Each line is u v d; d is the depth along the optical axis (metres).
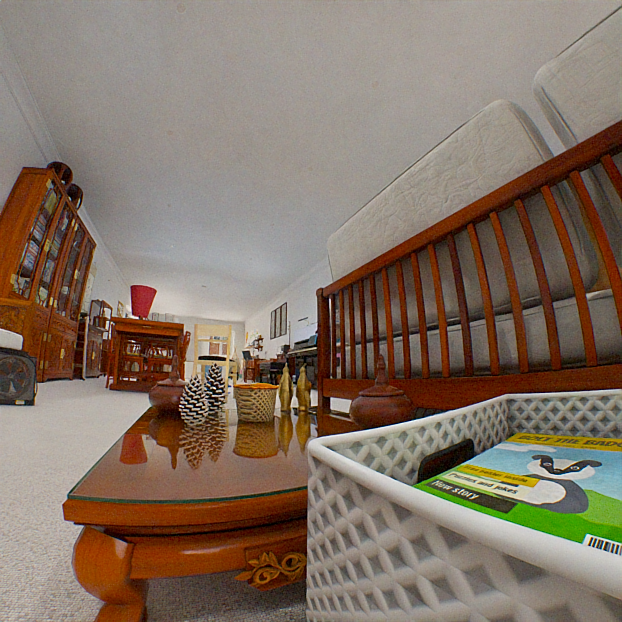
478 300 0.491
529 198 0.357
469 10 0.861
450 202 0.528
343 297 0.925
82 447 0.646
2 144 1.137
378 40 1.225
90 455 0.601
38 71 1.009
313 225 3.928
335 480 0.142
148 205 3.170
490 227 0.446
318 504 0.156
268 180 2.896
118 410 1.384
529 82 1.208
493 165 0.410
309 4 1.004
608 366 0.210
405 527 0.086
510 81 1.266
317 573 0.140
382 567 0.090
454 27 1.005
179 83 1.530
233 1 0.956
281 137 2.243
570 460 0.146
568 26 0.697
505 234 0.417
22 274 1.726
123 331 2.603
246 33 1.195
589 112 0.214
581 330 0.273
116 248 4.318
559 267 0.325
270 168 2.690
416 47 1.225
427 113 1.811
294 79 1.606
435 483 0.179
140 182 2.682
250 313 9.949
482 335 0.455
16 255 1.407
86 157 2.077
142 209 3.241
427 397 0.523
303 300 6.141
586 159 0.228
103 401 1.611
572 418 0.222
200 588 0.222
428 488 0.172
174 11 0.951
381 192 0.751
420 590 0.067
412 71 1.432
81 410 1.174
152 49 1.184
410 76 1.480
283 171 2.745
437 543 0.069
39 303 1.872
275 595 0.225
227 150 2.376
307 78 1.596
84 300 3.694
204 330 2.509
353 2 0.972
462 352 0.496
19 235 1.441
